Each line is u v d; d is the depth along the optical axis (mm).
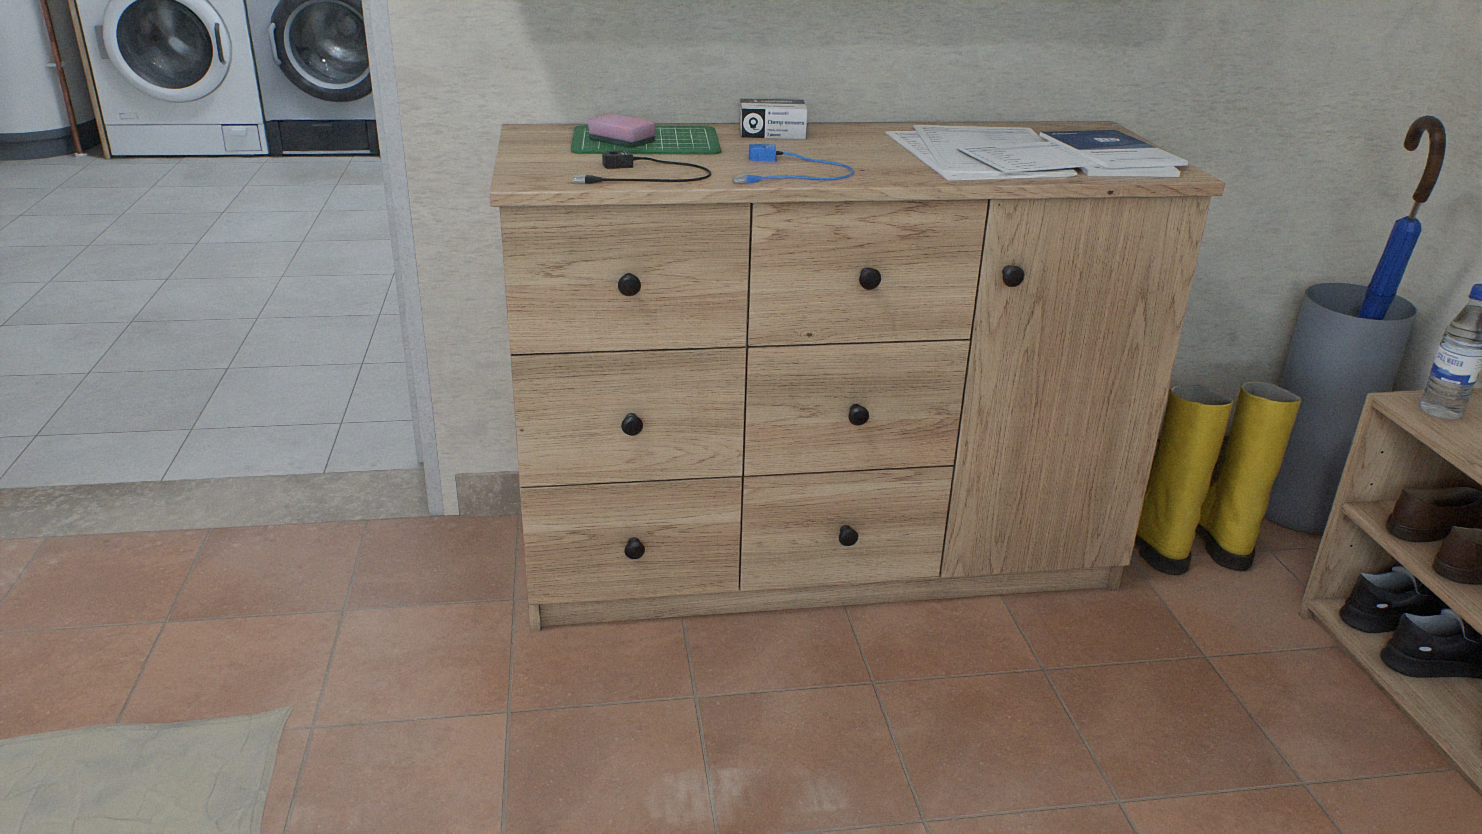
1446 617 1918
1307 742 1817
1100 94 2121
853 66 2028
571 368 1761
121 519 2276
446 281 2098
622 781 1698
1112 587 2160
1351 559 2052
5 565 2128
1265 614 2113
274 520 2290
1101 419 1954
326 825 1608
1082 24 2055
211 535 2236
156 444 2546
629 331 1747
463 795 1665
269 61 4475
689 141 1879
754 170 1747
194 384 2815
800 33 1987
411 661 1923
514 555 2207
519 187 1629
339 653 1936
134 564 2143
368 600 2068
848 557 2009
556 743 1764
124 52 4358
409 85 1930
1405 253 2036
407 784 1680
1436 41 2172
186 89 4439
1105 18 2056
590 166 1738
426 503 2364
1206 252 2309
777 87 2025
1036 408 1924
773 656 1964
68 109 4486
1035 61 2073
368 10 2057
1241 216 2283
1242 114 2182
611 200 1636
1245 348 2430
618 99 1993
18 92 4395
